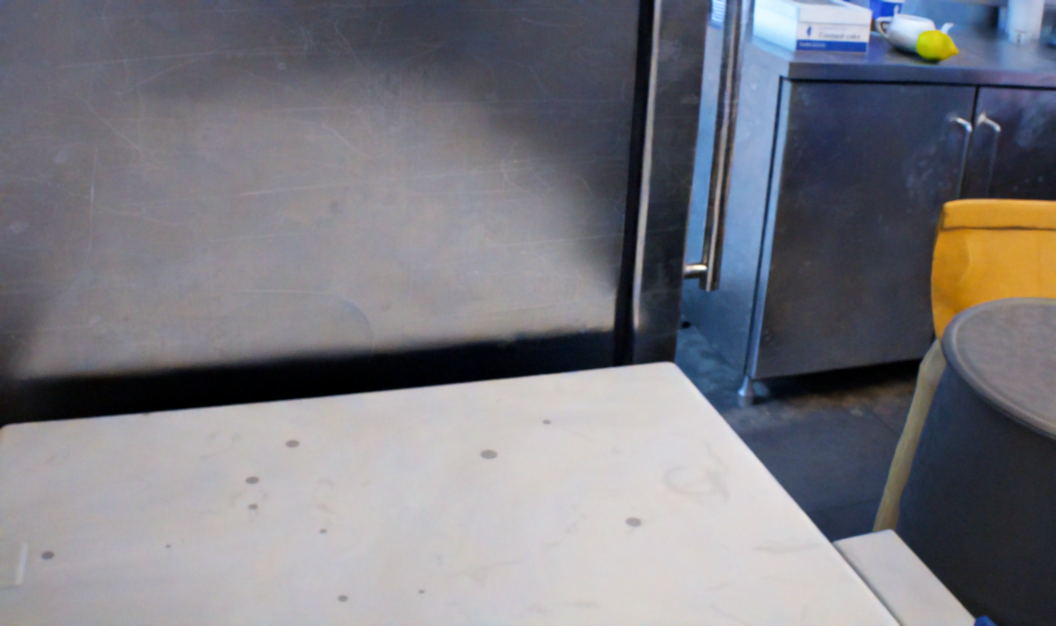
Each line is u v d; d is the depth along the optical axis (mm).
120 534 703
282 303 904
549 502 771
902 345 2638
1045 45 2842
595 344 1011
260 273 888
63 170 802
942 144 2423
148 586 655
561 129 913
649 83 922
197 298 880
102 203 823
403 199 898
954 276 1750
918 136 2393
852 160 2367
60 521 710
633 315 1012
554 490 786
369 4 822
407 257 921
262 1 797
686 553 720
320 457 811
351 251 903
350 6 819
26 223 809
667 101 930
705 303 2754
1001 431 1225
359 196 886
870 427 2591
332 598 661
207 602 647
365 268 913
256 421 854
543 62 883
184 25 786
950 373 1357
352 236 898
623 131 930
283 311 908
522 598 671
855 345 2589
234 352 909
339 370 946
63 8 751
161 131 815
